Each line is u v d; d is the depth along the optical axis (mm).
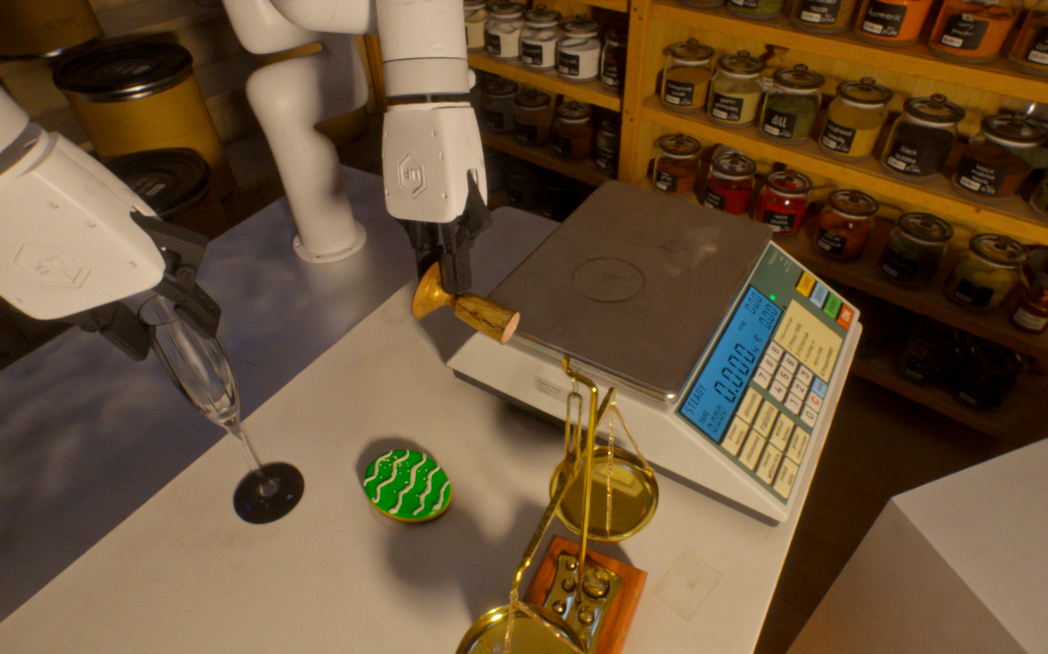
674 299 662
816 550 1455
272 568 588
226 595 570
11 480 748
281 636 542
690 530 610
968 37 1143
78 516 710
